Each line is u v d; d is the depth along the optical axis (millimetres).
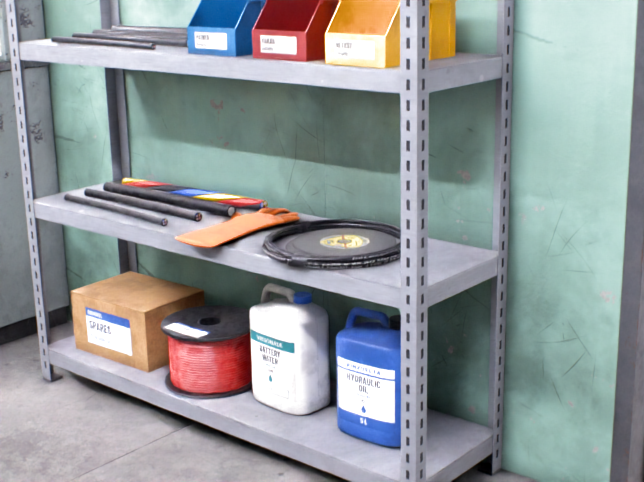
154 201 2811
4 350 3218
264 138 2693
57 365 2936
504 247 2272
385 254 2217
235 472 2446
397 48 2023
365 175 2503
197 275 2985
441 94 2311
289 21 2287
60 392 2906
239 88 2711
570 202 2164
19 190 3211
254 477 2421
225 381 2616
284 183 2682
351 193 2544
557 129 2146
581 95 2094
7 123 3140
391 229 2421
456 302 2411
